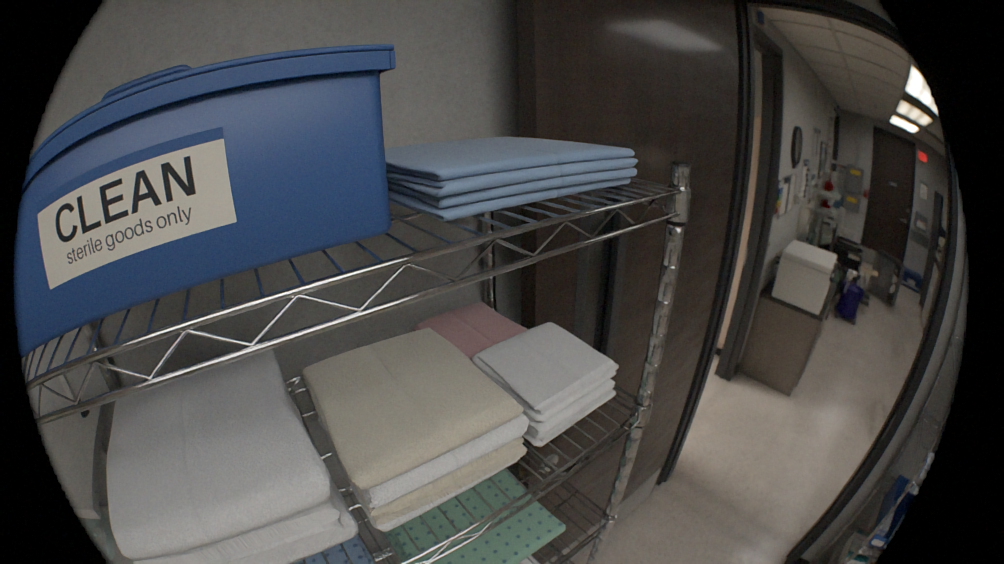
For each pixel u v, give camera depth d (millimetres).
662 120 843
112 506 197
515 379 516
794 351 2323
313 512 307
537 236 716
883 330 2928
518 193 338
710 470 1959
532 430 483
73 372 370
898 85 1322
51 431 261
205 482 273
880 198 4235
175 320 500
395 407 419
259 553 272
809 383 2486
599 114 713
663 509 1774
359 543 570
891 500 571
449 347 533
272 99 201
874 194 4330
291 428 356
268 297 197
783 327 2376
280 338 208
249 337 591
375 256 245
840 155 4681
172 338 502
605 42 663
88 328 366
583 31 624
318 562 500
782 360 2420
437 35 618
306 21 481
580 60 642
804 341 2241
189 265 200
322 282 214
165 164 172
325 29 505
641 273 978
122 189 157
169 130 167
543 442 498
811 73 2422
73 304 146
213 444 318
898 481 630
